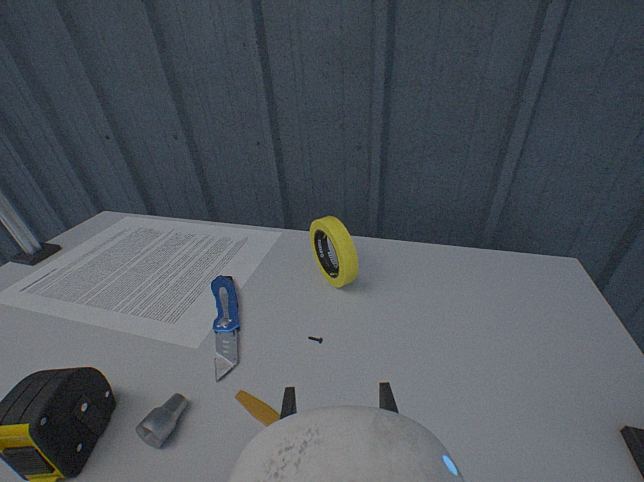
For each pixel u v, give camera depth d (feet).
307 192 2.226
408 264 1.689
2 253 4.703
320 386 1.114
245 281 1.645
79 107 2.512
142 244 2.034
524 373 1.111
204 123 2.199
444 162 1.800
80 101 2.462
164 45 1.955
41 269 1.854
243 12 1.659
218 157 2.317
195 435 0.996
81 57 2.176
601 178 1.586
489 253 1.731
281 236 2.019
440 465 0.268
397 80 1.646
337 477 0.236
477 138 1.673
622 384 1.056
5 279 1.790
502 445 0.920
